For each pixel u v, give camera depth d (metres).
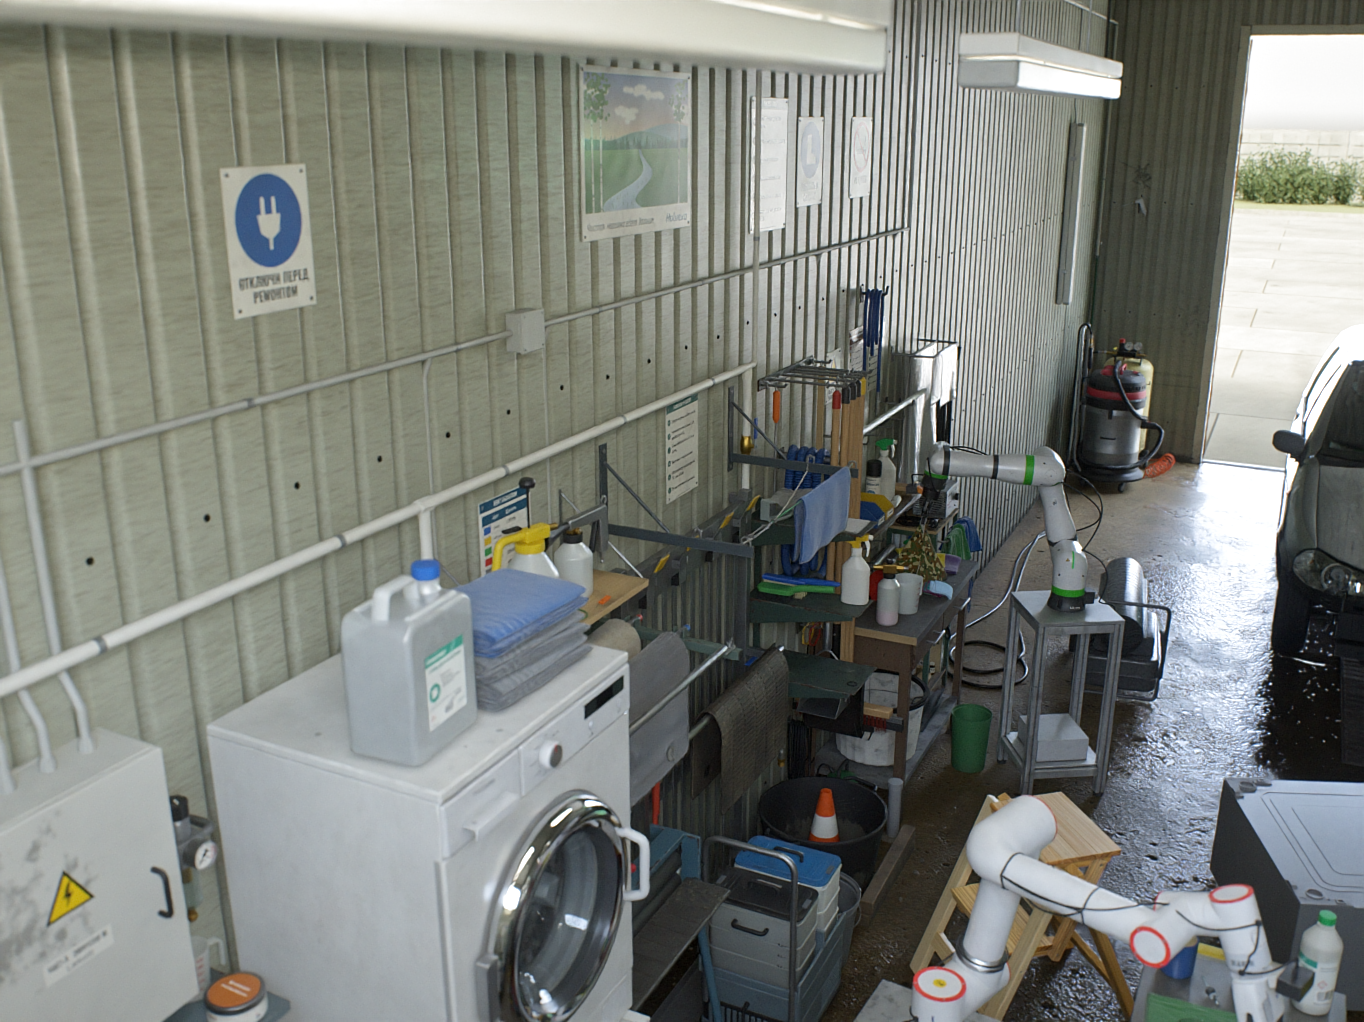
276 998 2.133
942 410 6.030
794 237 4.346
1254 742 5.745
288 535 2.298
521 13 0.838
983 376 7.217
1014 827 2.570
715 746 3.927
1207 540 8.506
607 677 2.361
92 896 1.815
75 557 1.885
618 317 3.303
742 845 3.533
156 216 1.934
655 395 3.570
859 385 4.379
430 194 2.530
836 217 4.671
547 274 2.965
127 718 2.016
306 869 2.105
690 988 4.121
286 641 2.347
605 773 2.403
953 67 5.823
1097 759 5.262
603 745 2.380
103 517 1.922
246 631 2.242
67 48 1.751
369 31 0.759
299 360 2.261
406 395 2.550
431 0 0.754
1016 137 7.194
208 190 2.019
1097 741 5.251
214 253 2.049
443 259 2.597
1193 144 9.744
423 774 1.964
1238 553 8.248
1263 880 4.185
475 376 2.756
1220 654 6.695
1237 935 2.236
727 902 3.655
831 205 4.615
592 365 3.211
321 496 2.377
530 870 2.113
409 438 2.578
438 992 2.038
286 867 2.128
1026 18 7.033
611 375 3.302
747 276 4.008
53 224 1.773
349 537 2.375
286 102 2.158
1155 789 5.347
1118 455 9.503
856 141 4.745
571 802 2.242
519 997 2.121
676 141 3.441
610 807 2.358
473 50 2.592
